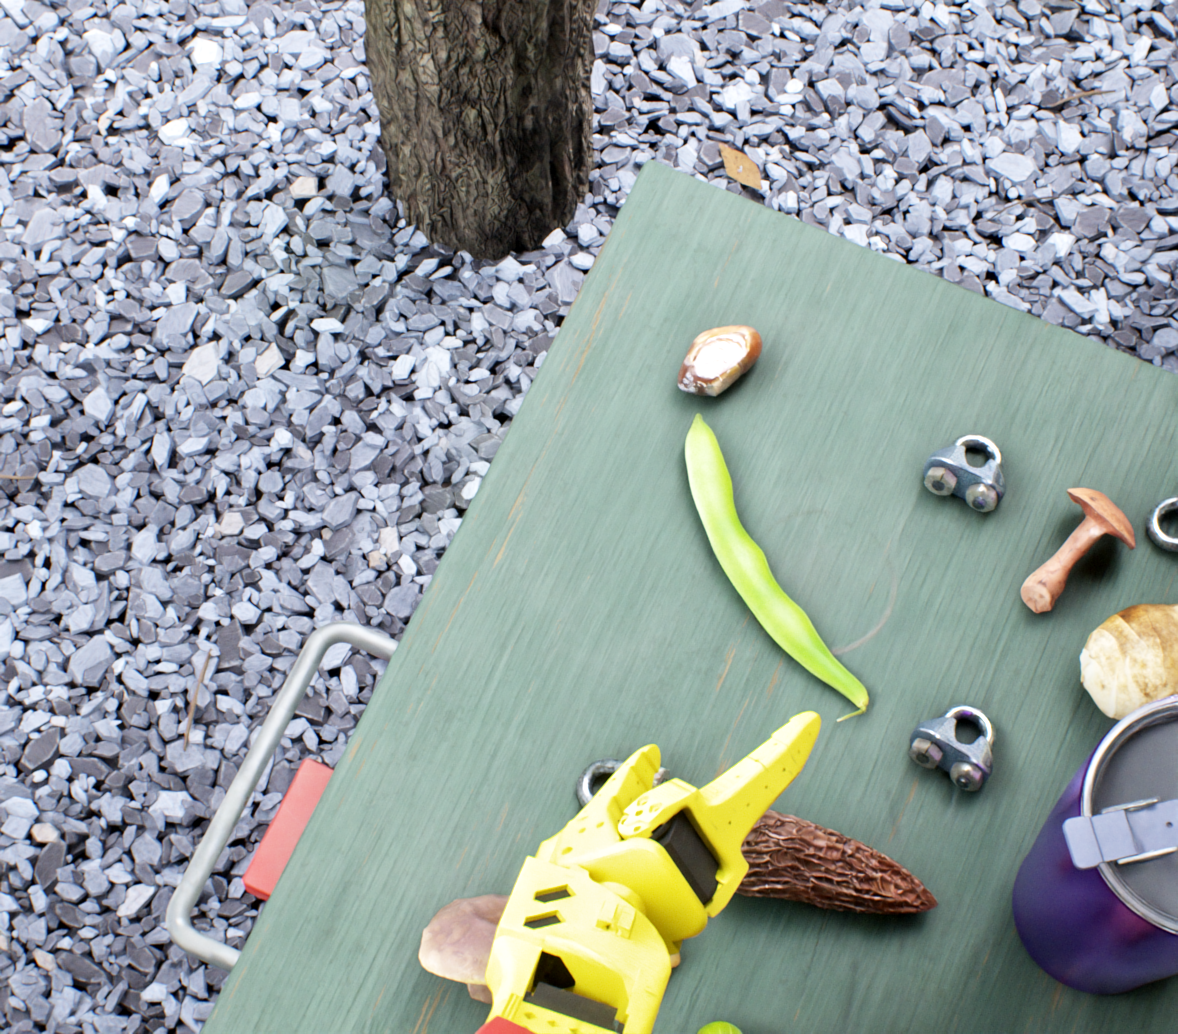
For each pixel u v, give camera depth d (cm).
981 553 101.8
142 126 180.1
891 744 98.6
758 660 99.7
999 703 99.4
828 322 105.5
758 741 98.5
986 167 180.0
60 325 172.2
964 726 99.0
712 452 102.1
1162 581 101.6
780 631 99.3
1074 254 176.7
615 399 103.8
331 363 171.5
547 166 166.0
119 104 178.8
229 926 157.5
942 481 101.3
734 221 107.2
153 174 177.2
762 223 107.2
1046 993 95.1
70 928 158.8
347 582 166.3
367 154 178.2
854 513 102.3
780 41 183.2
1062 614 100.9
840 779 98.0
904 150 180.2
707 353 102.7
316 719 161.7
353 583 166.4
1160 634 95.9
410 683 98.9
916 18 184.3
